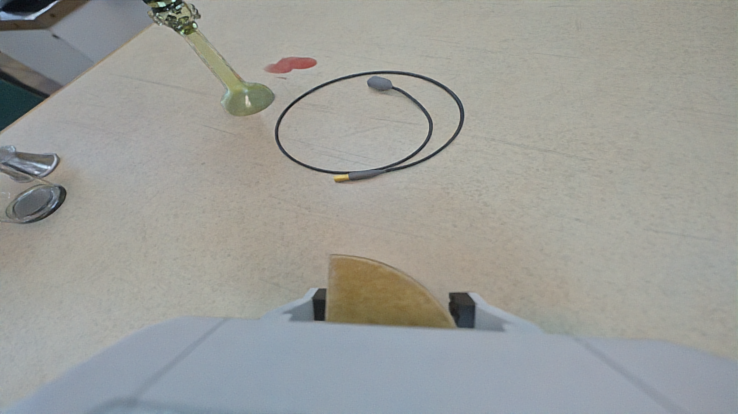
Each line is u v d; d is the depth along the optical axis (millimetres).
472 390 56
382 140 192
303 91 236
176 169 214
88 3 631
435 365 64
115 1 677
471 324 112
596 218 141
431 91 209
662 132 159
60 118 283
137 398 56
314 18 296
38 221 211
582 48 204
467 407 51
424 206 161
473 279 136
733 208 132
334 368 64
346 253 155
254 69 266
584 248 135
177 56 306
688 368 60
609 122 168
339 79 232
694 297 118
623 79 183
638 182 147
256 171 198
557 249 137
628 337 115
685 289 120
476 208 155
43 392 58
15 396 146
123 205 204
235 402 54
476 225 150
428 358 66
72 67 730
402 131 193
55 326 163
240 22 322
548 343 71
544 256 136
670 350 67
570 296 126
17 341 163
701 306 116
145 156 228
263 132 218
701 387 55
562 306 124
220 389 58
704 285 119
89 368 66
